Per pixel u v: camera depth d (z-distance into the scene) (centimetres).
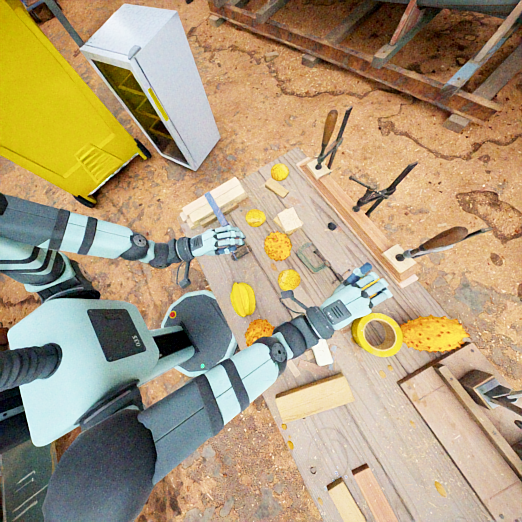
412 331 46.7
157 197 181.1
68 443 132.9
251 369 26.6
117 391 38.4
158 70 113.3
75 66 271.4
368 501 43.4
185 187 178.9
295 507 105.8
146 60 106.0
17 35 99.9
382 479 45.1
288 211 64.6
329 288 58.6
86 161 157.2
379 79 165.1
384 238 55.7
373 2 194.4
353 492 45.3
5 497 78.3
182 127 145.8
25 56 105.8
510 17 115.4
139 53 101.8
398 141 155.8
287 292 41.6
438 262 127.0
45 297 46.6
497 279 119.0
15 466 84.7
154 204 179.5
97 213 188.2
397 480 44.7
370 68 164.6
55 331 39.9
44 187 211.6
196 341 115.0
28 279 40.8
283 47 207.4
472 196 134.8
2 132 118.3
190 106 142.8
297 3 225.8
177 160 182.4
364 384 50.7
